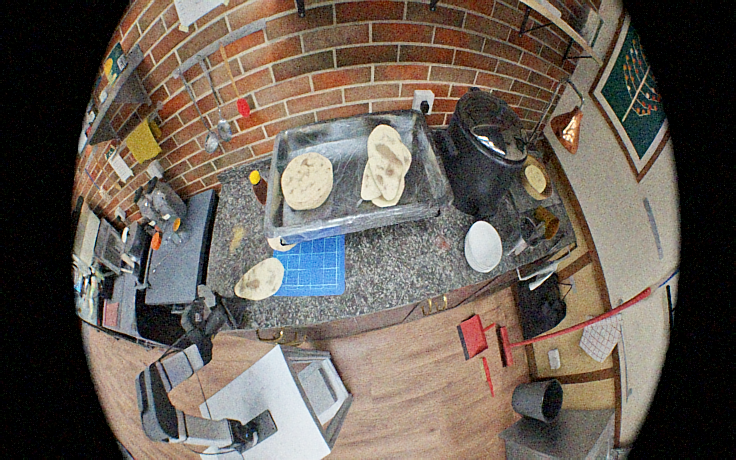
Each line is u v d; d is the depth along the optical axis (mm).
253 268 701
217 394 495
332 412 1102
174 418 193
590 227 744
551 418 827
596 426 434
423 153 657
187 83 467
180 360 301
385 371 1345
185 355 325
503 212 841
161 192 622
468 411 1215
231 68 517
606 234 625
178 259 716
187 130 602
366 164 650
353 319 811
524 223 701
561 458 479
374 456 1105
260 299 673
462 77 747
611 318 521
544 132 1016
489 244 714
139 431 686
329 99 748
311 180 575
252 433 430
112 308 571
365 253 754
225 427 340
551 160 987
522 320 1332
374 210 509
